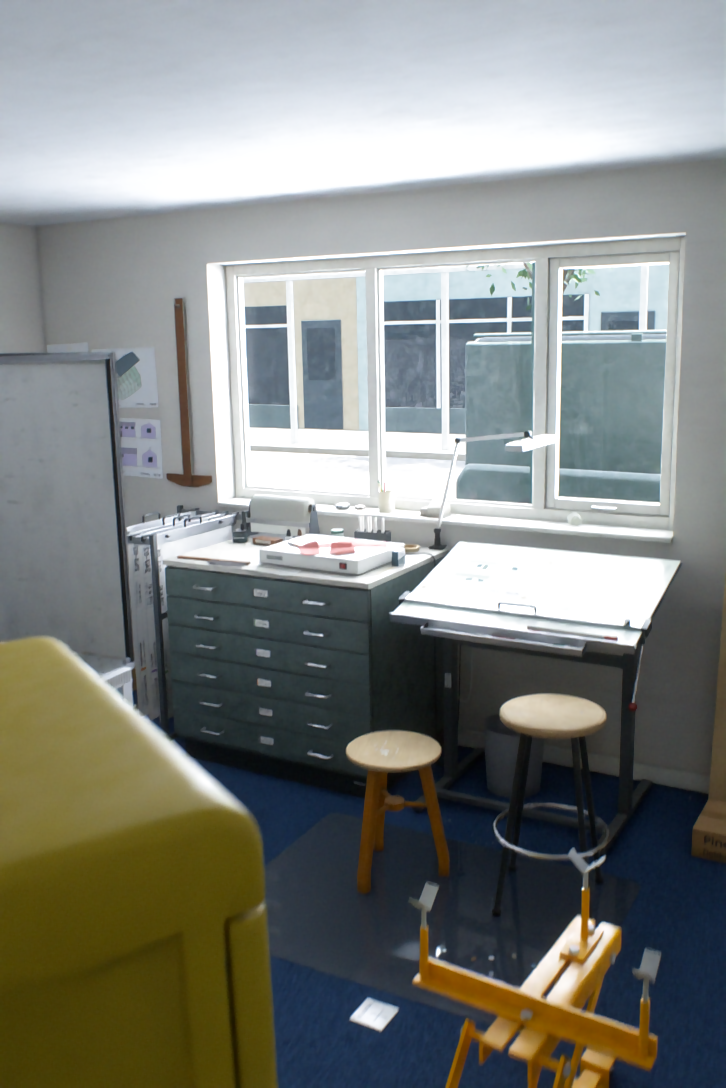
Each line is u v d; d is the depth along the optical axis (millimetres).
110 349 5217
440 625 3751
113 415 3211
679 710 4094
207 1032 1159
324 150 3358
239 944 1162
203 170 3711
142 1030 1134
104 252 5124
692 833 3596
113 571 3370
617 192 3842
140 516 5332
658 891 3387
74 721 1390
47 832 1082
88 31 2011
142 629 4632
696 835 3590
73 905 1051
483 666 4496
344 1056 2642
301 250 4561
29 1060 1071
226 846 1132
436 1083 2541
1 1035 1051
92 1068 1110
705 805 3759
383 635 3995
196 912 1126
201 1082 1166
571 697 3333
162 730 4543
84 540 3404
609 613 3626
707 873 3493
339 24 1999
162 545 4508
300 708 4123
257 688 4215
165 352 5049
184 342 4951
